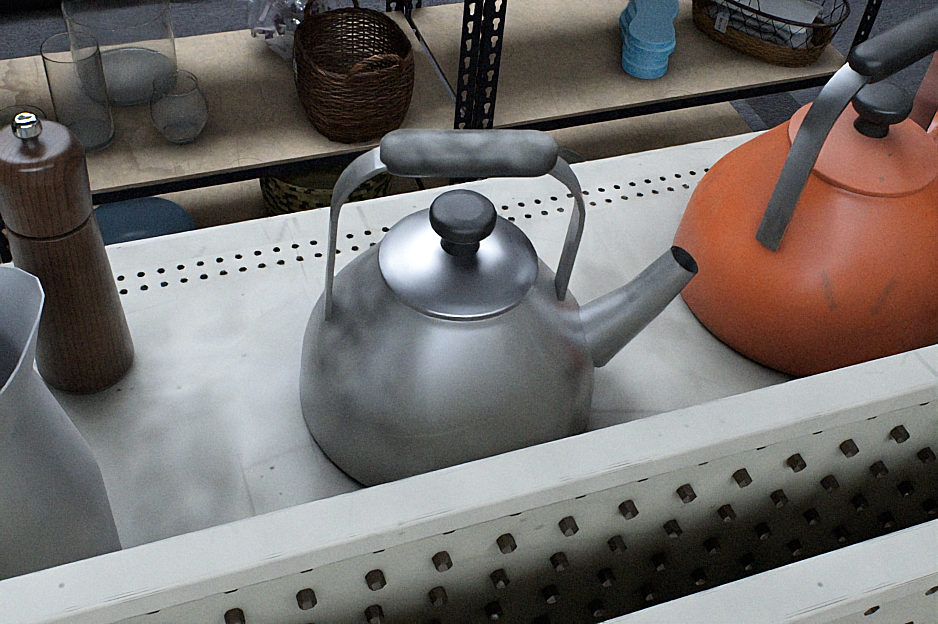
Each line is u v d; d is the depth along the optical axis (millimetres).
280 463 628
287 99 2249
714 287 704
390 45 2227
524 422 591
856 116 678
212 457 627
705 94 2389
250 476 620
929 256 669
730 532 484
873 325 668
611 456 383
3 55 3065
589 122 2328
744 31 2492
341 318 606
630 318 625
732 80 2421
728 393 690
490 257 584
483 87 2160
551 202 802
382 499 364
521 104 2300
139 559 342
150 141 2124
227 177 2102
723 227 698
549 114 2284
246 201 2581
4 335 466
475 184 809
